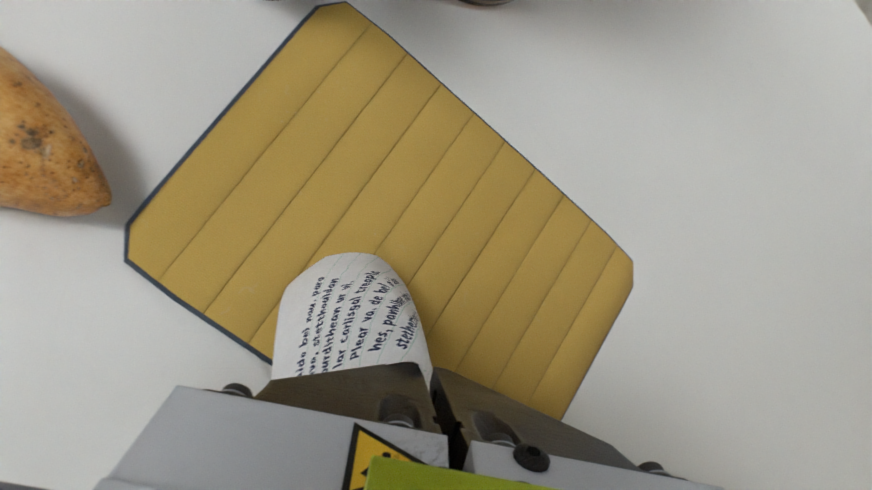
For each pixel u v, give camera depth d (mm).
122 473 66
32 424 193
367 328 162
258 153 219
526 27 275
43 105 167
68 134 173
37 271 196
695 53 315
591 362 272
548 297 265
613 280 279
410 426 92
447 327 244
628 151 294
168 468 69
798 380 332
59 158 170
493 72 267
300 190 224
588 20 289
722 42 324
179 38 216
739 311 317
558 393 264
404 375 132
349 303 179
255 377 220
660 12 308
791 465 326
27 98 163
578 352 269
